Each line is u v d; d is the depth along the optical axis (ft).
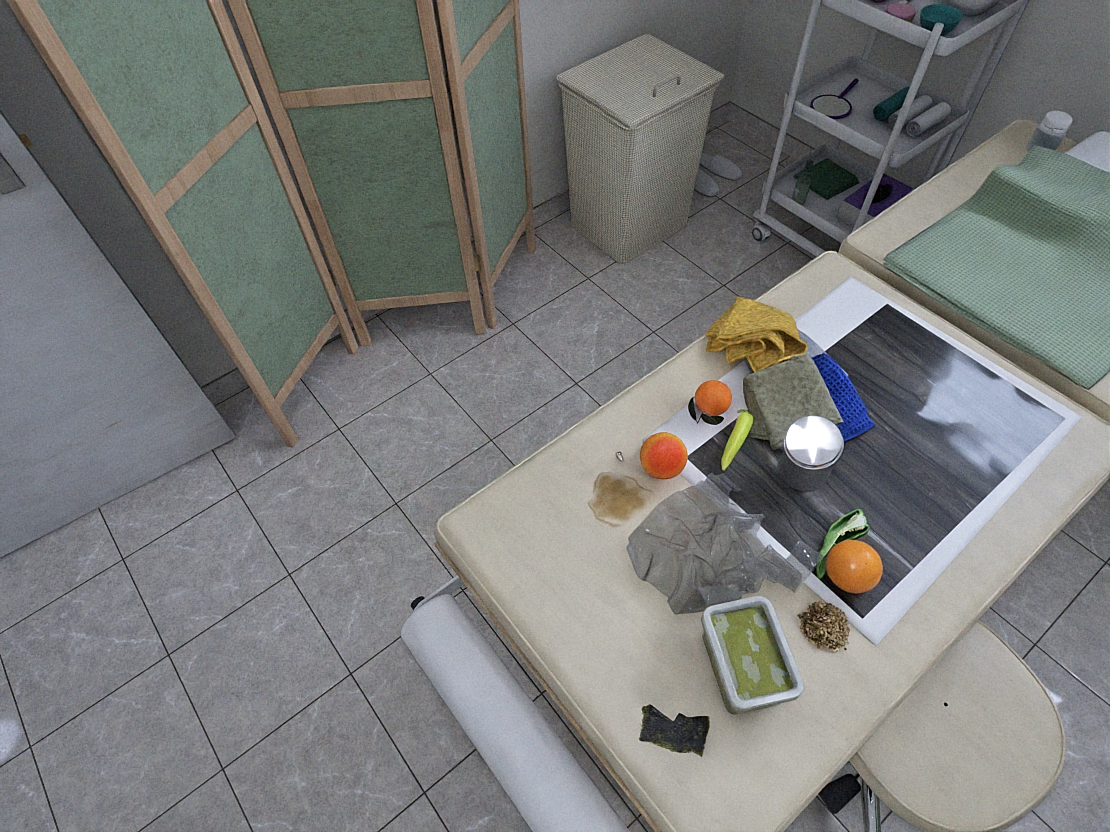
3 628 6.001
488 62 5.987
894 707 3.343
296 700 5.579
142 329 5.651
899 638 3.472
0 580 6.256
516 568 3.750
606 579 3.694
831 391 4.180
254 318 5.958
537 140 7.903
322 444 6.975
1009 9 5.975
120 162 4.354
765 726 3.260
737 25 8.829
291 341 6.538
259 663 5.756
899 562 3.688
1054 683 5.467
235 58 5.016
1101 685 5.448
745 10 8.747
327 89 5.369
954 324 4.774
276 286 6.128
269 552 6.322
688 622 3.551
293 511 6.554
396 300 7.211
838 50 8.088
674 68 7.190
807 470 3.771
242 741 5.418
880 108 6.991
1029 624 5.732
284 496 6.649
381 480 6.715
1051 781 3.645
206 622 5.970
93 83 4.090
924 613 3.539
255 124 5.401
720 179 9.158
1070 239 4.840
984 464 4.007
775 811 3.066
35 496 6.128
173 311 6.394
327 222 6.388
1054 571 5.981
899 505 3.877
